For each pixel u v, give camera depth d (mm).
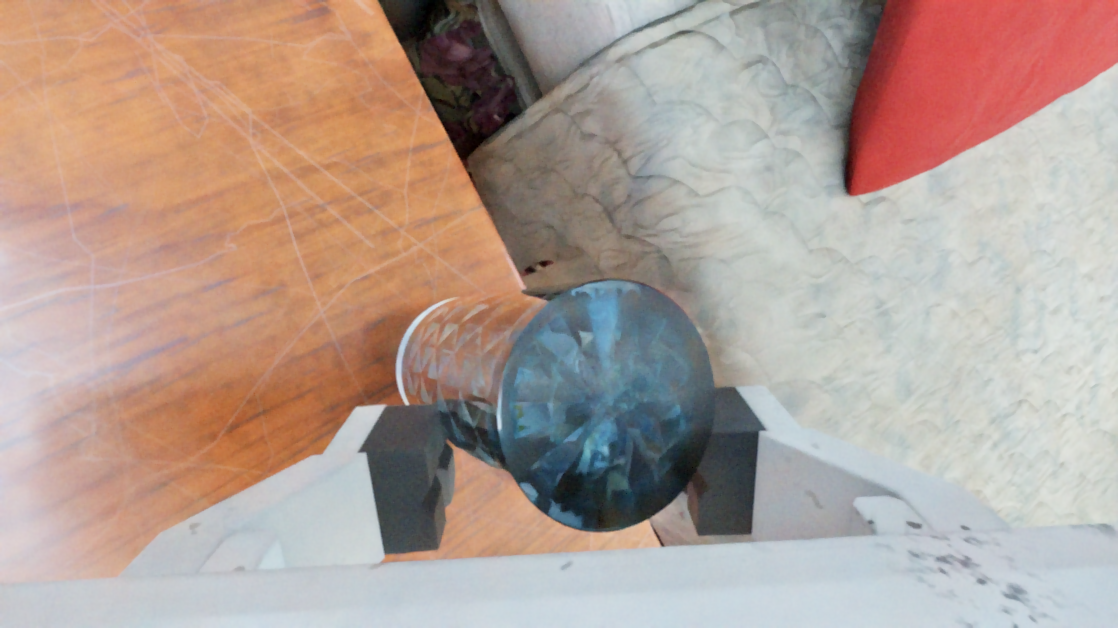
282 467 136
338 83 143
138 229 124
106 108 122
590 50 505
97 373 120
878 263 601
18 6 116
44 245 117
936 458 639
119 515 122
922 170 562
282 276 137
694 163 500
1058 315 769
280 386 136
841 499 68
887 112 504
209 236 130
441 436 89
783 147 545
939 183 654
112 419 121
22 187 116
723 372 560
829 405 561
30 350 116
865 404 585
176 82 128
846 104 585
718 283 526
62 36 119
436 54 633
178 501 126
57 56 118
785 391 549
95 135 121
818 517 71
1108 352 833
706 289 531
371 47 147
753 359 544
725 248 516
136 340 124
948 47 457
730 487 80
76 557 118
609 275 616
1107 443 804
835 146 574
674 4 497
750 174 521
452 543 154
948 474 651
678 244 526
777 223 532
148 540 124
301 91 139
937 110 492
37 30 117
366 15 147
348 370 143
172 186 127
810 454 70
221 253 131
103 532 120
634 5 480
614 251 594
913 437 622
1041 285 752
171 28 128
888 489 62
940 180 655
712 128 502
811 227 556
